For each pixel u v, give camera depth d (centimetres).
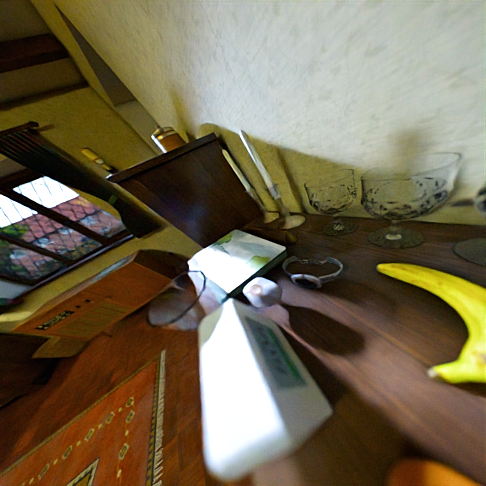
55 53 79.2
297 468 11.4
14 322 138.8
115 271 122.7
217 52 28.2
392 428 11.1
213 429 7.8
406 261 21.0
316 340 17.7
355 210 36.0
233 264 35.5
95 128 116.4
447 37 13.4
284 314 22.1
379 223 29.5
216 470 6.9
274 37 21.1
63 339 142.5
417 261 20.3
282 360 13.2
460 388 11.3
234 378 9.2
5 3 61.5
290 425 7.4
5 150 95.8
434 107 16.8
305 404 10.1
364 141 23.8
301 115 27.0
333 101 22.4
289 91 25.3
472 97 14.9
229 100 35.1
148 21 32.9
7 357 126.7
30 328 110.3
